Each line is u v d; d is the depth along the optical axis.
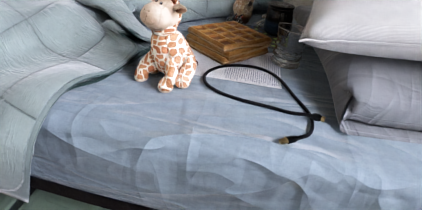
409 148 0.500
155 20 0.518
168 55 0.575
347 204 0.445
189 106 0.557
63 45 0.658
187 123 0.503
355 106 0.526
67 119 0.485
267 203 0.474
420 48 0.486
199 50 0.778
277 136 0.497
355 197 0.437
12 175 0.473
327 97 0.637
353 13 0.526
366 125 0.551
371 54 0.532
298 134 0.510
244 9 0.993
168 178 0.485
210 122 0.516
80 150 0.489
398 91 0.533
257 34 0.811
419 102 0.524
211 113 0.543
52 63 0.590
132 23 0.743
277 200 0.467
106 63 0.622
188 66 0.596
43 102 0.460
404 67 0.563
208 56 0.758
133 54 0.679
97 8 0.750
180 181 0.484
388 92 0.530
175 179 0.483
